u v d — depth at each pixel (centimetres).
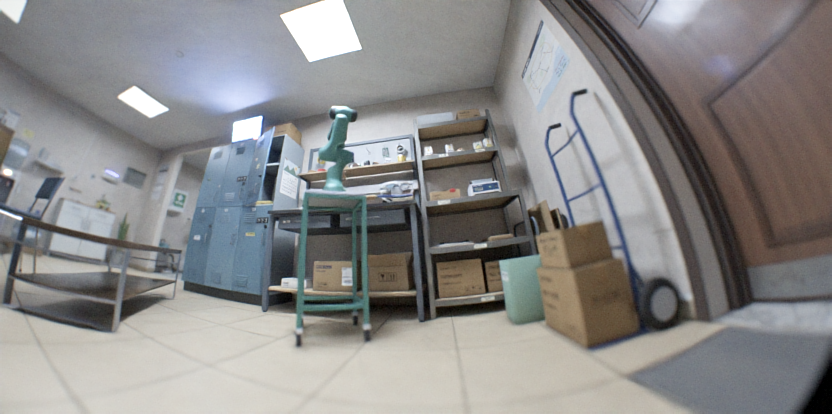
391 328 119.4
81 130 218.5
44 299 48.5
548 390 40.8
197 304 138.0
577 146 121.5
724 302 35.2
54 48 129.0
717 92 45.2
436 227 211.3
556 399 36.2
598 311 59.1
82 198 210.8
